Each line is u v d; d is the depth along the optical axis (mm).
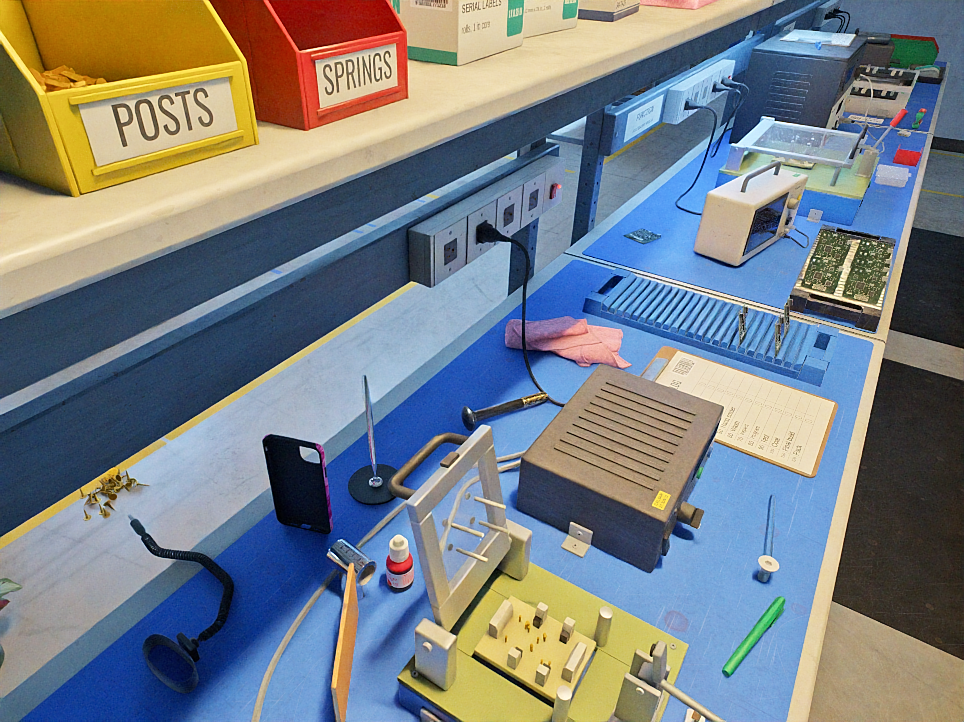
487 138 540
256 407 2535
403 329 3039
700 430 931
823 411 1135
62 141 280
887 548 2063
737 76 2733
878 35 3574
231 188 317
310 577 825
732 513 938
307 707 694
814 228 1815
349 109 415
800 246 1713
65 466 637
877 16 5500
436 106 448
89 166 292
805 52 2227
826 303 1393
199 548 859
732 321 1344
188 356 716
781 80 2278
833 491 982
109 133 294
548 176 1250
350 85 409
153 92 305
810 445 1061
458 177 521
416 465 643
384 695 706
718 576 848
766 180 1636
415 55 573
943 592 1939
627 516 819
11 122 288
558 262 1595
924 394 2741
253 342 792
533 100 544
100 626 766
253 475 2236
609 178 4873
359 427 1066
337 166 372
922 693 1697
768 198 1540
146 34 368
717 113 6558
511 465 982
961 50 5332
